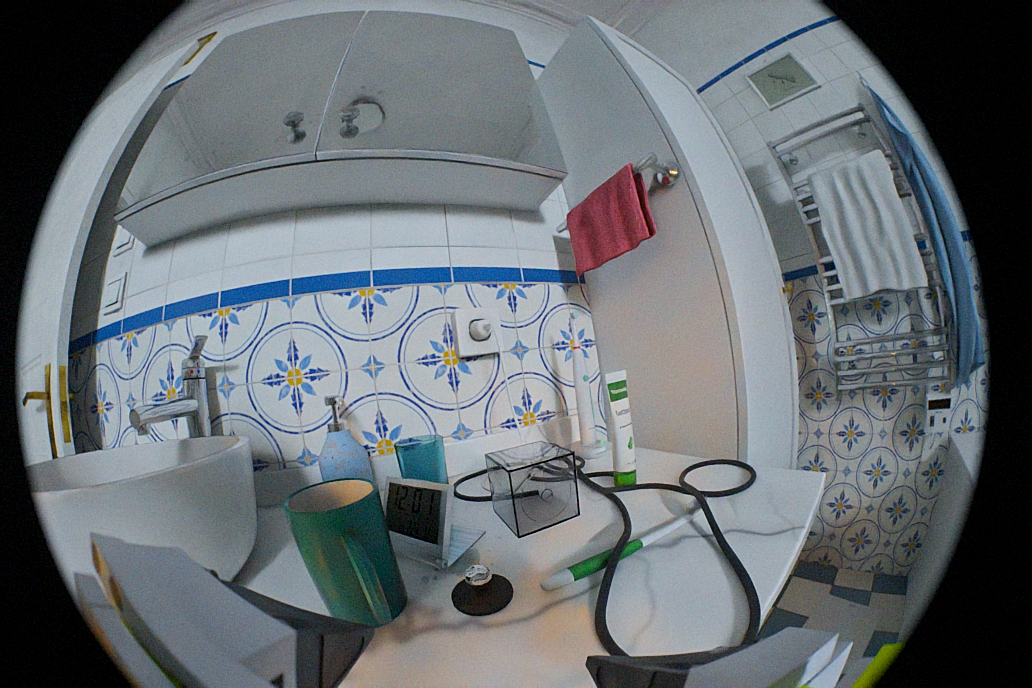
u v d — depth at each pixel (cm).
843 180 31.5
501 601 16.4
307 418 40.9
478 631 14.1
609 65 38.6
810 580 45.8
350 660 5.4
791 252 64.1
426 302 50.3
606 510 28.5
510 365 56.0
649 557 18.7
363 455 35.2
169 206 21.3
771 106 44.9
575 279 63.6
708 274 36.8
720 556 15.5
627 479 32.2
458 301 52.7
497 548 24.6
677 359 45.0
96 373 18.0
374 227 47.1
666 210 41.0
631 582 16.4
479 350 50.0
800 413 68.7
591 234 49.6
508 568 21.2
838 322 52.0
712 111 70.2
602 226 45.5
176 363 30.3
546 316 60.1
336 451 32.8
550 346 59.9
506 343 56.0
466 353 49.1
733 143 69.3
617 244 43.5
